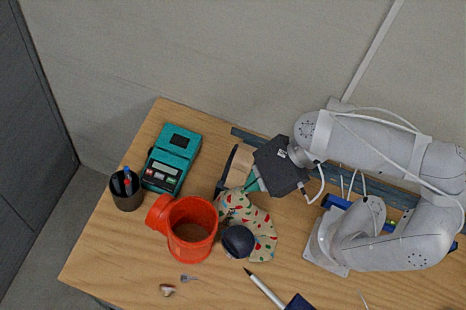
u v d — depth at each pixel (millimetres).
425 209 658
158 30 1028
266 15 874
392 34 796
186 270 1015
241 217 987
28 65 1274
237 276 1022
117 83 1292
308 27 860
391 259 678
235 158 1044
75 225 1839
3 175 1351
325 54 905
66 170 1834
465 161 610
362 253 733
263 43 944
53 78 1407
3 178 1357
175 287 977
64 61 1294
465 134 939
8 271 1598
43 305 1651
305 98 1047
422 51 801
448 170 608
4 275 1574
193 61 1081
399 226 680
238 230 946
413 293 1047
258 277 1027
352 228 817
